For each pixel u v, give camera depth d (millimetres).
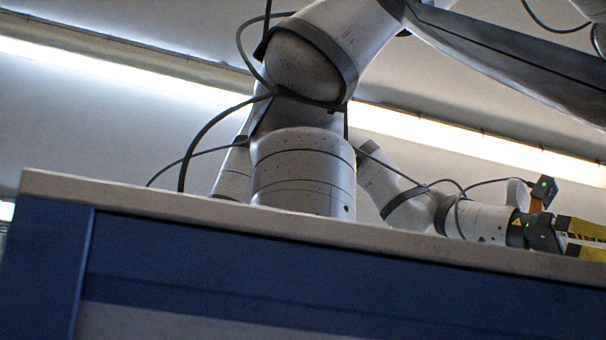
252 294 429
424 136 2955
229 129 3122
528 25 2581
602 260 1294
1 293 393
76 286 405
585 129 3034
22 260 404
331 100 772
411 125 2922
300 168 706
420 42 2669
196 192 3523
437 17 692
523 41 641
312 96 763
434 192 1425
